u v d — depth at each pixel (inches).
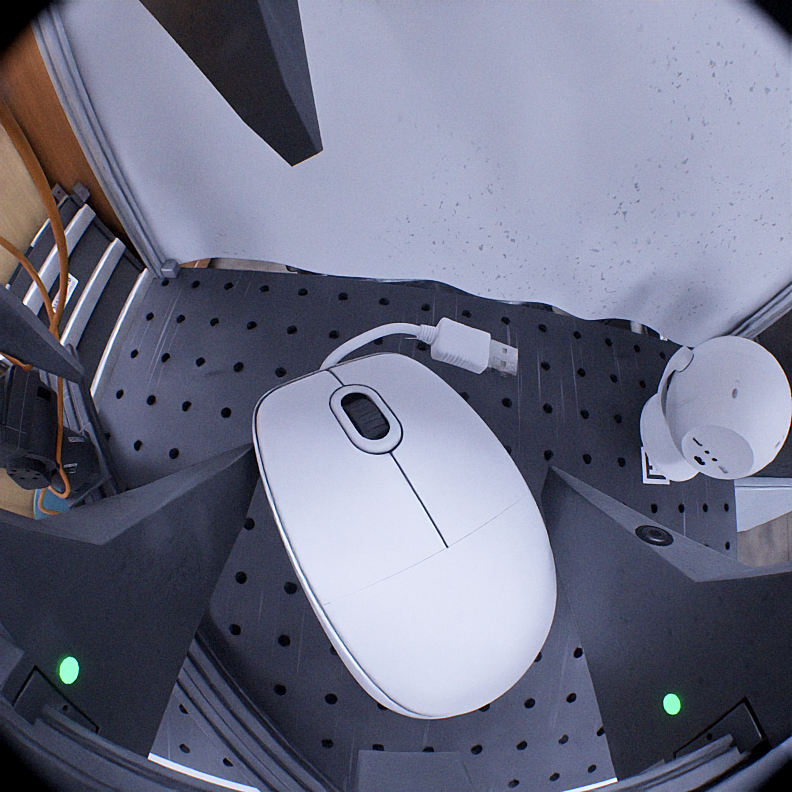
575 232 13.99
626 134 9.20
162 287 17.25
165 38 6.92
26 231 23.29
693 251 13.38
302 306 17.44
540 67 8.11
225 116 10.52
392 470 3.38
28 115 16.64
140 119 9.66
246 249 17.60
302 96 2.14
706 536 14.90
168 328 16.40
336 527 3.09
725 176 9.14
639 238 13.26
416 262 17.44
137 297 37.17
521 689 11.98
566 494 3.41
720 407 11.16
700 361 12.45
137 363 15.57
